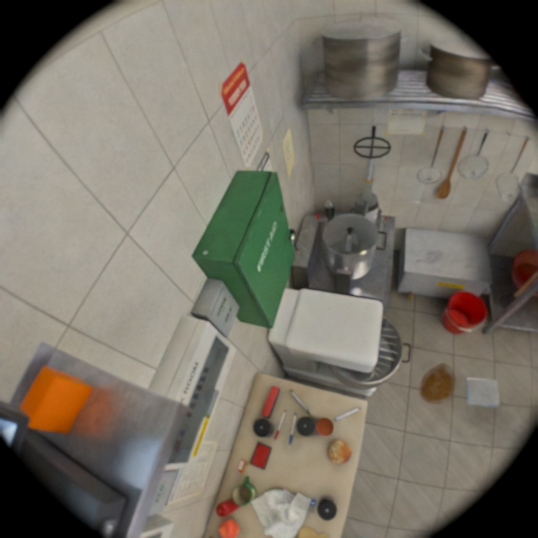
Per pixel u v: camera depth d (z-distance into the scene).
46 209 0.362
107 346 0.505
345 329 1.310
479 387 1.681
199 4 0.567
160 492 0.620
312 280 1.821
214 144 0.747
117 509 0.246
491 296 1.814
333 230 1.714
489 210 1.759
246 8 0.766
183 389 0.623
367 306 1.350
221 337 0.773
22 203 0.327
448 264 1.869
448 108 1.013
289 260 1.136
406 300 2.154
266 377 1.343
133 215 0.522
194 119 0.647
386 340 1.695
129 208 0.510
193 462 0.709
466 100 1.006
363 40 0.928
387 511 1.435
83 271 0.436
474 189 1.672
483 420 1.572
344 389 1.807
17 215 0.324
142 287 0.573
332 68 1.091
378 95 1.110
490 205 1.723
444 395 1.721
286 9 1.067
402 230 2.207
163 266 0.627
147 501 0.273
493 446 1.466
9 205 0.311
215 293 0.773
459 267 1.837
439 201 1.852
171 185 0.612
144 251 0.566
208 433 0.962
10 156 0.298
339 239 1.813
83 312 0.446
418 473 1.512
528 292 1.342
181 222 0.665
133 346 0.569
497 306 1.764
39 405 0.280
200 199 0.726
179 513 0.821
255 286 0.805
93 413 0.330
